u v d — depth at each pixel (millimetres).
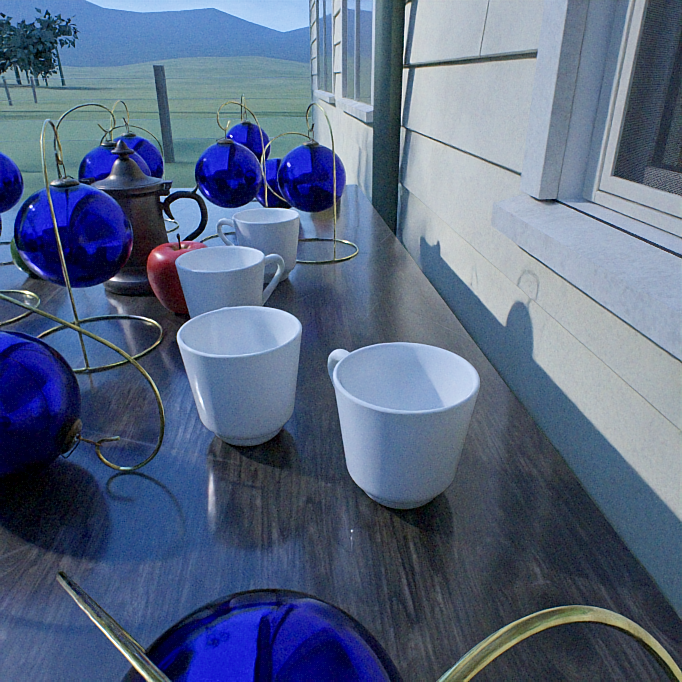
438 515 333
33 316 616
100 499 347
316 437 406
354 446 316
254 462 380
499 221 752
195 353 348
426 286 698
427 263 1304
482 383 477
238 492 353
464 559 303
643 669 246
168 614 273
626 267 496
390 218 1571
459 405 291
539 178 689
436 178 1206
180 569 297
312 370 499
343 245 871
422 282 712
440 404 356
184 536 319
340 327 585
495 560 302
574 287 635
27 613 273
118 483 361
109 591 285
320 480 363
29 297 670
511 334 831
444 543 313
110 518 332
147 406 446
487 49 862
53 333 575
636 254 513
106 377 489
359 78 2421
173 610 275
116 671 246
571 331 638
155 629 265
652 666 247
